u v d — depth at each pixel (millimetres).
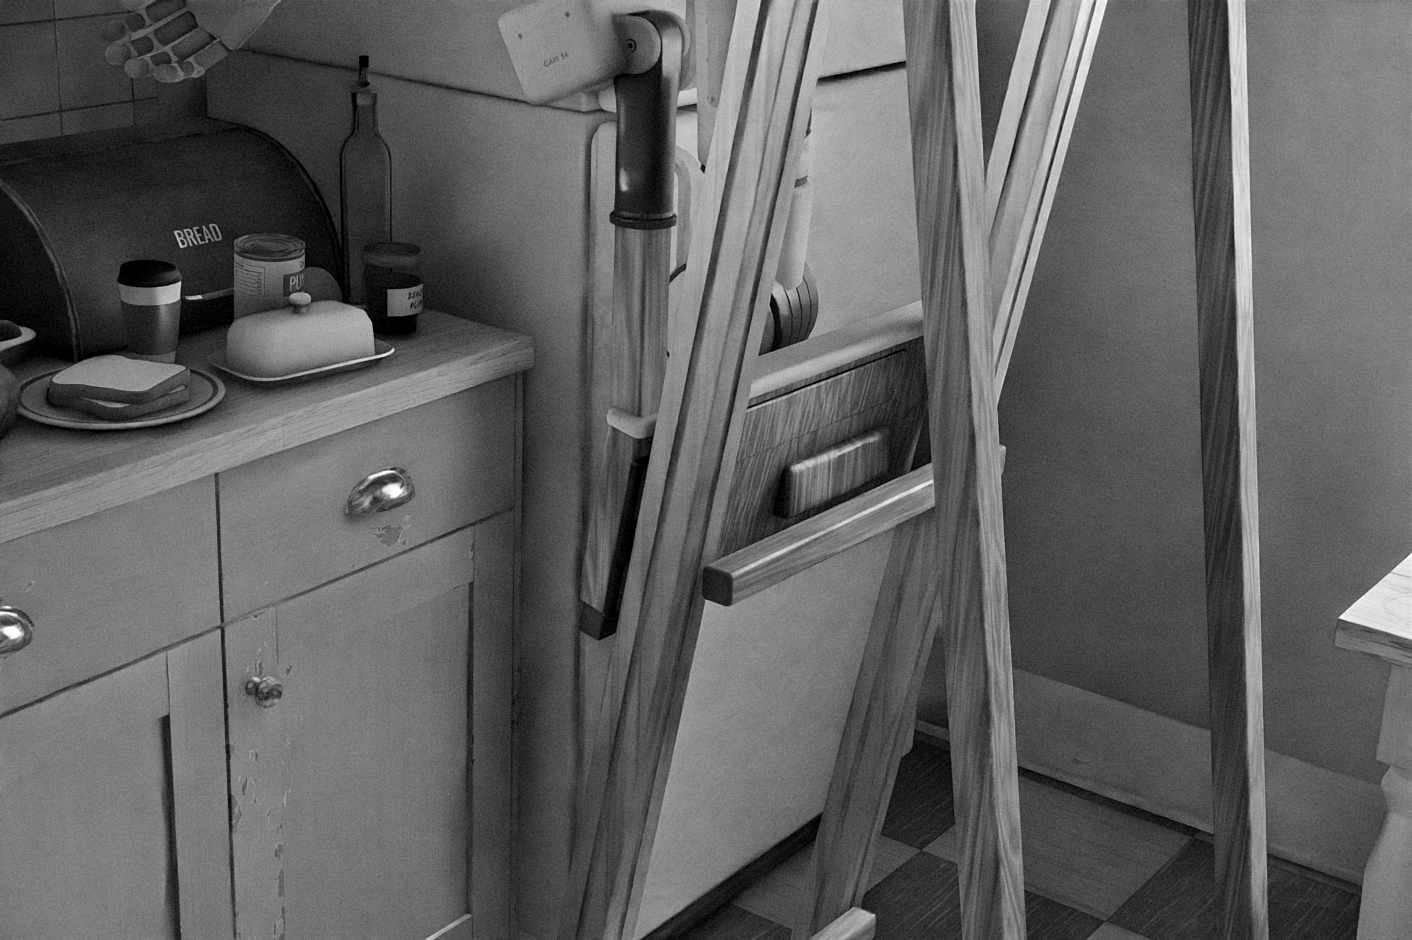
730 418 1578
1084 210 3116
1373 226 2869
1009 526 3334
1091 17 1778
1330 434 2981
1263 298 2988
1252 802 1853
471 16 2378
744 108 1470
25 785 1981
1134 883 3086
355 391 2194
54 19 2527
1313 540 3037
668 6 2287
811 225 2633
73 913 2069
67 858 2046
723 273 1512
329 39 2518
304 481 2182
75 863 2056
